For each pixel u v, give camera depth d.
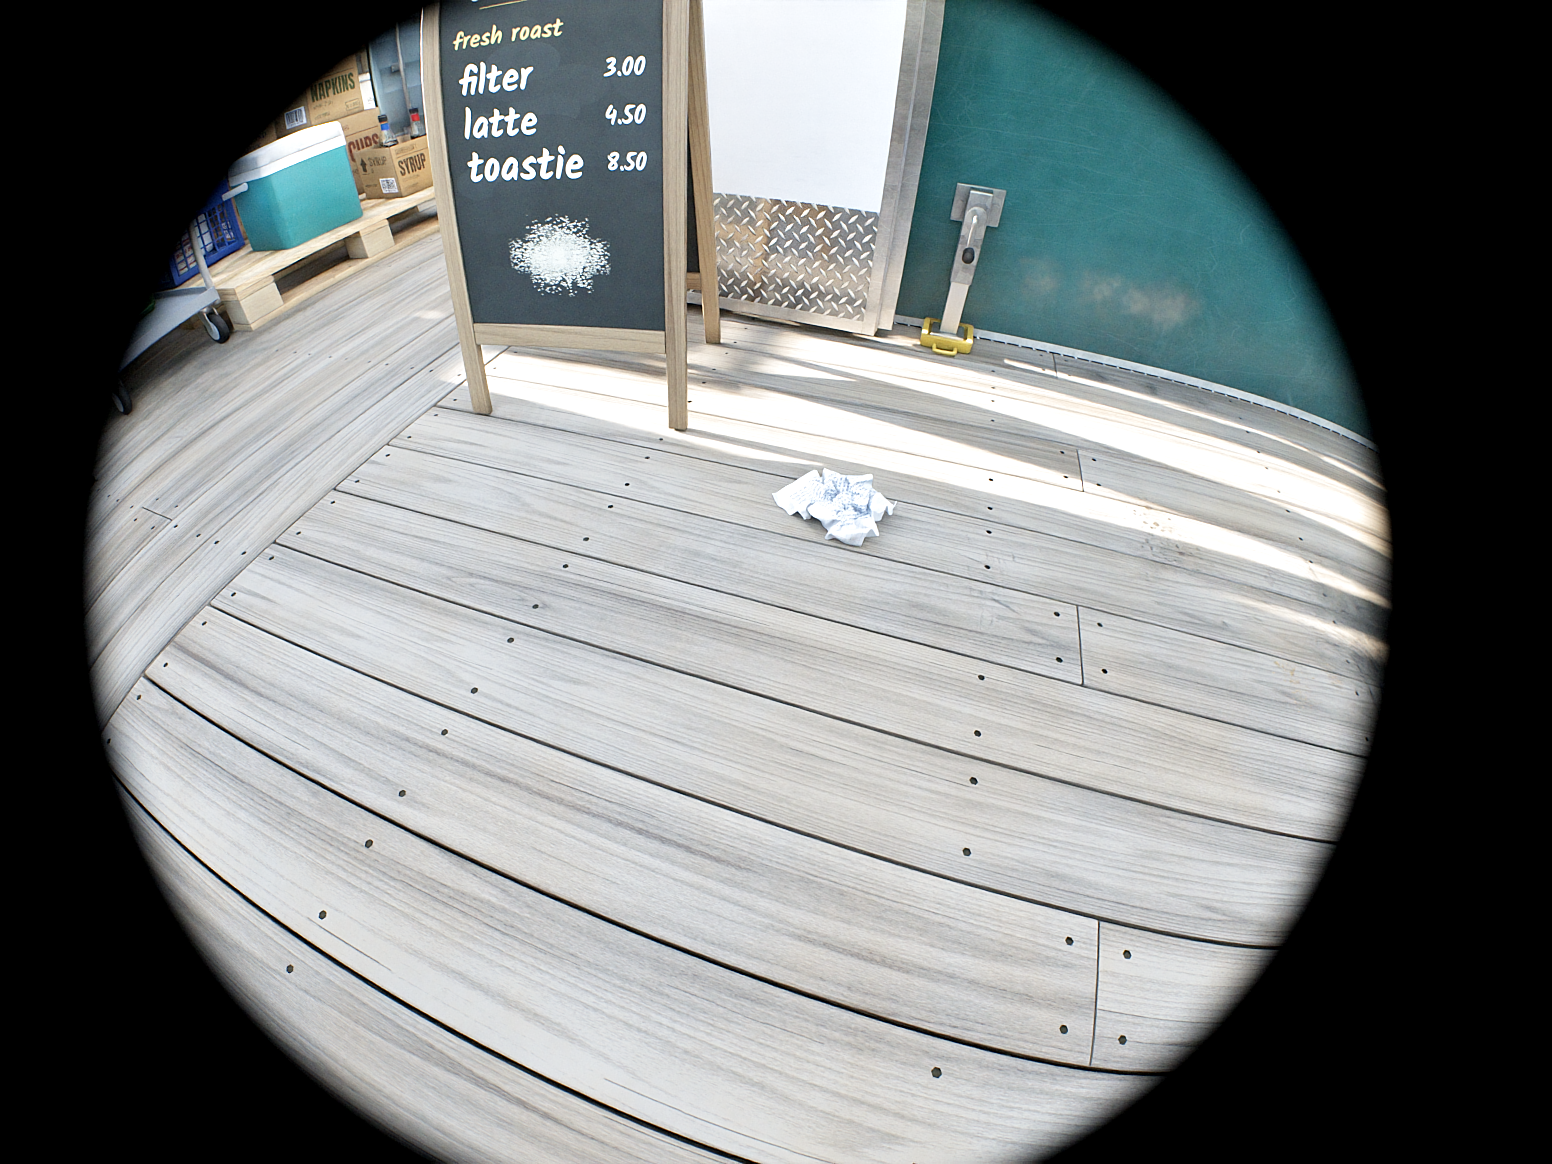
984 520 0.939
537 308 1.000
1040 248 1.215
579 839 0.586
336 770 0.626
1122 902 0.536
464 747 0.653
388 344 1.381
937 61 0.934
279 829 0.575
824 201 1.164
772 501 0.958
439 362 1.303
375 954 0.499
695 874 0.564
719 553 0.874
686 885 0.557
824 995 0.491
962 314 1.383
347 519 0.924
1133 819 0.595
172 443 1.109
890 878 0.561
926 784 0.630
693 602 0.806
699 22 0.790
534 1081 0.437
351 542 0.886
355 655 0.738
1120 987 0.481
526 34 0.742
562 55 0.759
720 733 0.671
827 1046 0.462
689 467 1.021
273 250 1.618
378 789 0.614
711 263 1.173
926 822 0.601
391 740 0.655
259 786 0.607
